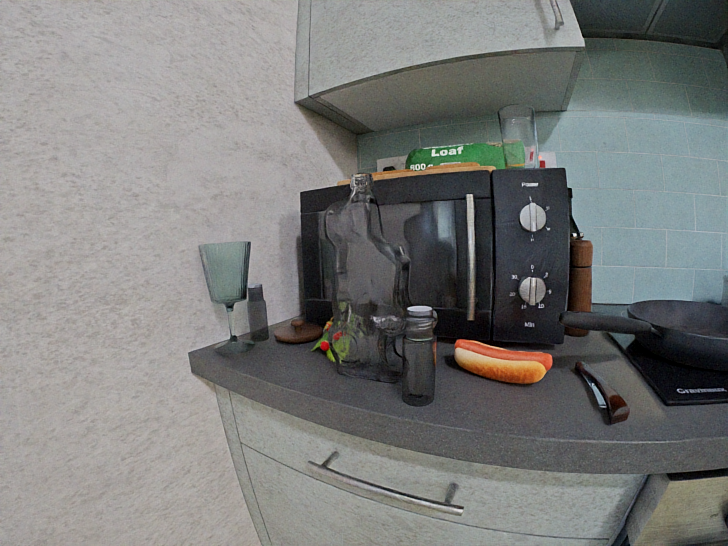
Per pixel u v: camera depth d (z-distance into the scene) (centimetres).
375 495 34.4
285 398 33.9
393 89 60.8
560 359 35.6
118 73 29.2
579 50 35.7
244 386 37.6
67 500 22.0
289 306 67.9
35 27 15.6
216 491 46.4
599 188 60.5
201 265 47.3
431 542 31.1
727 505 9.6
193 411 44.7
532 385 29.9
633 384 24.8
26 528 14.9
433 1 45.4
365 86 59.3
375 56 53.5
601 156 58.8
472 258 38.4
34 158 21.5
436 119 78.3
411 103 68.3
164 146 38.9
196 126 43.6
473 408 27.1
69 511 21.6
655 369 25.4
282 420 40.7
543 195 36.4
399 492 28.1
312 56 60.7
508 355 31.6
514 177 38.0
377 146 89.1
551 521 23.2
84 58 23.8
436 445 25.2
